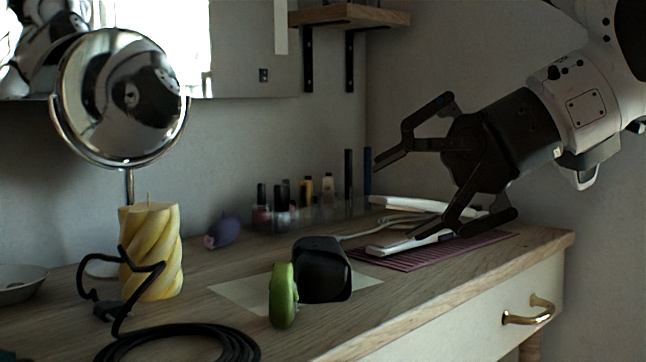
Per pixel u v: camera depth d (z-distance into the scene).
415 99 1.200
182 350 0.528
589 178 0.589
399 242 0.820
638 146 0.927
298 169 1.143
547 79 0.541
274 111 1.085
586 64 0.533
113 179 0.856
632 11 0.461
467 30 1.109
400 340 0.628
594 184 0.979
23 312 0.626
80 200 0.822
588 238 0.993
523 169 0.549
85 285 0.716
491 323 0.793
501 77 1.072
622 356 0.971
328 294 0.644
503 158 0.561
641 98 0.530
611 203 0.963
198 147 0.963
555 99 0.530
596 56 0.534
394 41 1.222
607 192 0.966
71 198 0.812
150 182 0.902
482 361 0.780
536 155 0.542
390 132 1.249
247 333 0.563
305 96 1.144
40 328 0.582
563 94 0.528
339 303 0.641
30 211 0.772
